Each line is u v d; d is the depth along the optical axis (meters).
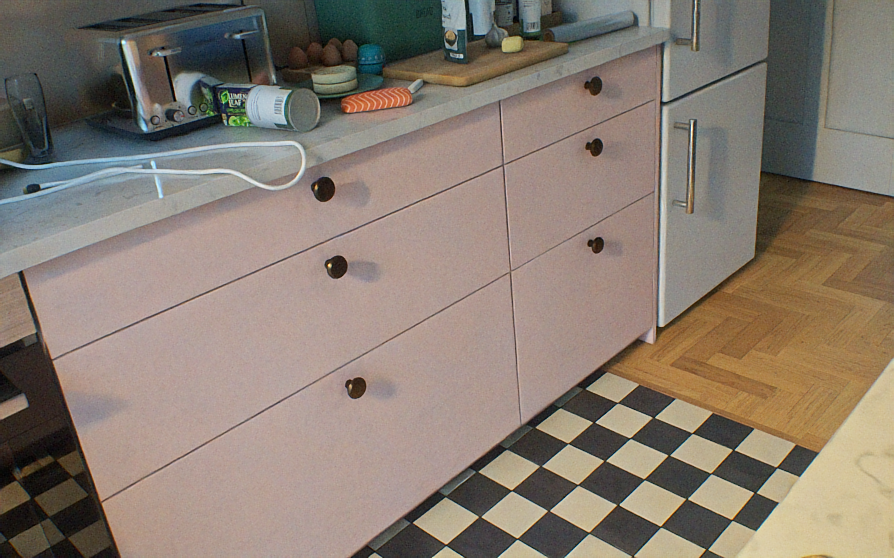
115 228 1.131
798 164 3.503
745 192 2.618
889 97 3.139
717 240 2.551
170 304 1.244
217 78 1.501
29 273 1.081
